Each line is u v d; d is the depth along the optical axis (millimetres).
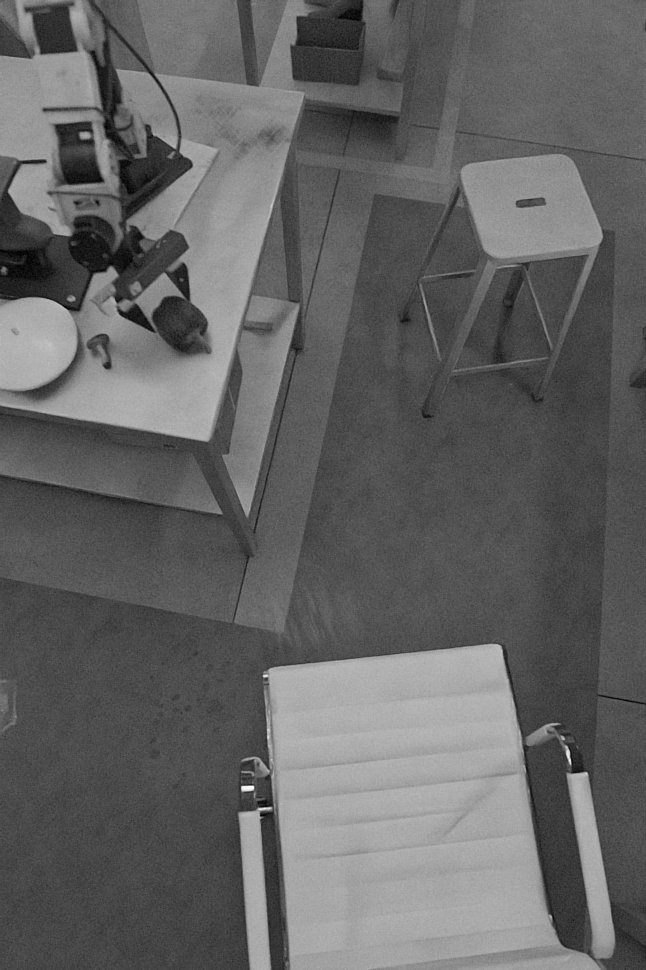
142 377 1010
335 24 2095
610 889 1509
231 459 1620
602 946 918
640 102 2400
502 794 1141
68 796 1578
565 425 1930
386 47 2157
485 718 1184
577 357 2012
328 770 1153
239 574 1772
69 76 782
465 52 2488
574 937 1475
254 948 908
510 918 1078
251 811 957
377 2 2295
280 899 1096
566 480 1869
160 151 1148
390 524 1822
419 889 1097
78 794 1579
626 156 2304
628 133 2344
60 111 797
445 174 2268
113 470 1609
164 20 2551
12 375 960
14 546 1798
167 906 1496
